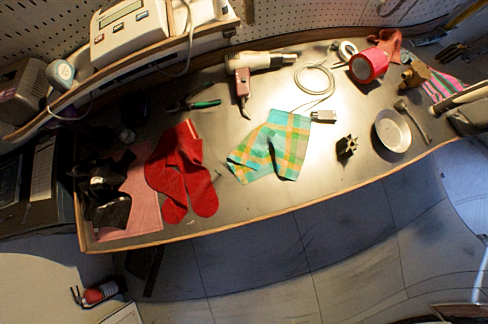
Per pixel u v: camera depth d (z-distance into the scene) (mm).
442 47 540
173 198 496
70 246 955
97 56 270
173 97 603
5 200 520
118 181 516
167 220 488
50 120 364
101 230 506
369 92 522
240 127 541
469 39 729
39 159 564
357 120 502
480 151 1153
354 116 507
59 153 536
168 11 315
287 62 563
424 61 532
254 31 512
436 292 928
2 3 238
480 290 915
